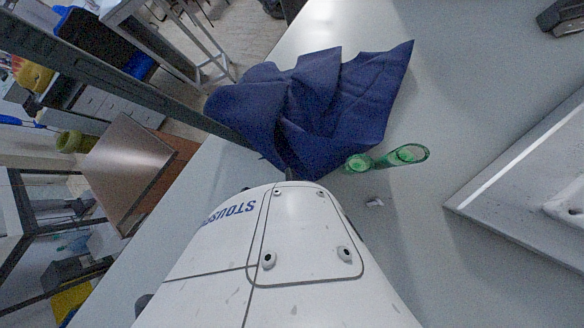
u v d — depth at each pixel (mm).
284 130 113
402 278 94
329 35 151
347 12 149
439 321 85
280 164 108
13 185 771
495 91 98
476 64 105
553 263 76
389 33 130
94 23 904
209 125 77
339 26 149
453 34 113
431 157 102
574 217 65
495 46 103
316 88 112
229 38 1652
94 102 1188
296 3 771
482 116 98
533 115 90
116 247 1126
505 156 86
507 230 74
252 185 144
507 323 77
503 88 97
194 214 161
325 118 128
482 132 96
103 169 530
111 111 1294
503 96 96
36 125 1875
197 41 1029
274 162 104
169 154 426
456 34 113
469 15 112
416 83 115
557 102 88
